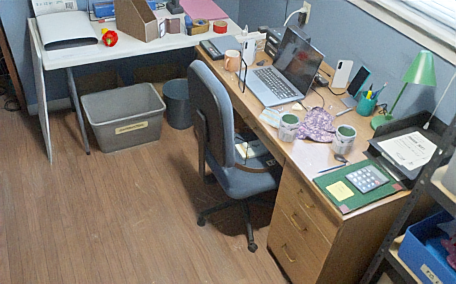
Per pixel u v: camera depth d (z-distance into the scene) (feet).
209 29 8.359
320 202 5.186
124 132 8.583
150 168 8.567
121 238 7.202
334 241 5.155
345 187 5.072
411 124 5.844
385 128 5.556
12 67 8.828
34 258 6.784
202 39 8.048
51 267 6.681
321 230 5.332
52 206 7.629
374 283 6.878
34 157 8.572
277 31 7.326
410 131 5.750
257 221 7.703
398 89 6.319
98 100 8.994
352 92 6.434
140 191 8.064
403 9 5.784
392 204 5.228
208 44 7.566
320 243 5.437
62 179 8.159
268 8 9.114
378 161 5.559
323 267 5.570
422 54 5.063
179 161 8.790
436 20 5.564
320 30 7.668
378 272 6.900
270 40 7.374
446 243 4.996
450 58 5.342
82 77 9.528
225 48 7.435
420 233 5.320
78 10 8.616
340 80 6.837
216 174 6.592
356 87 6.373
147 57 10.091
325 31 7.544
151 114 8.519
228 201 7.544
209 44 7.569
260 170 6.524
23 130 9.195
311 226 5.541
